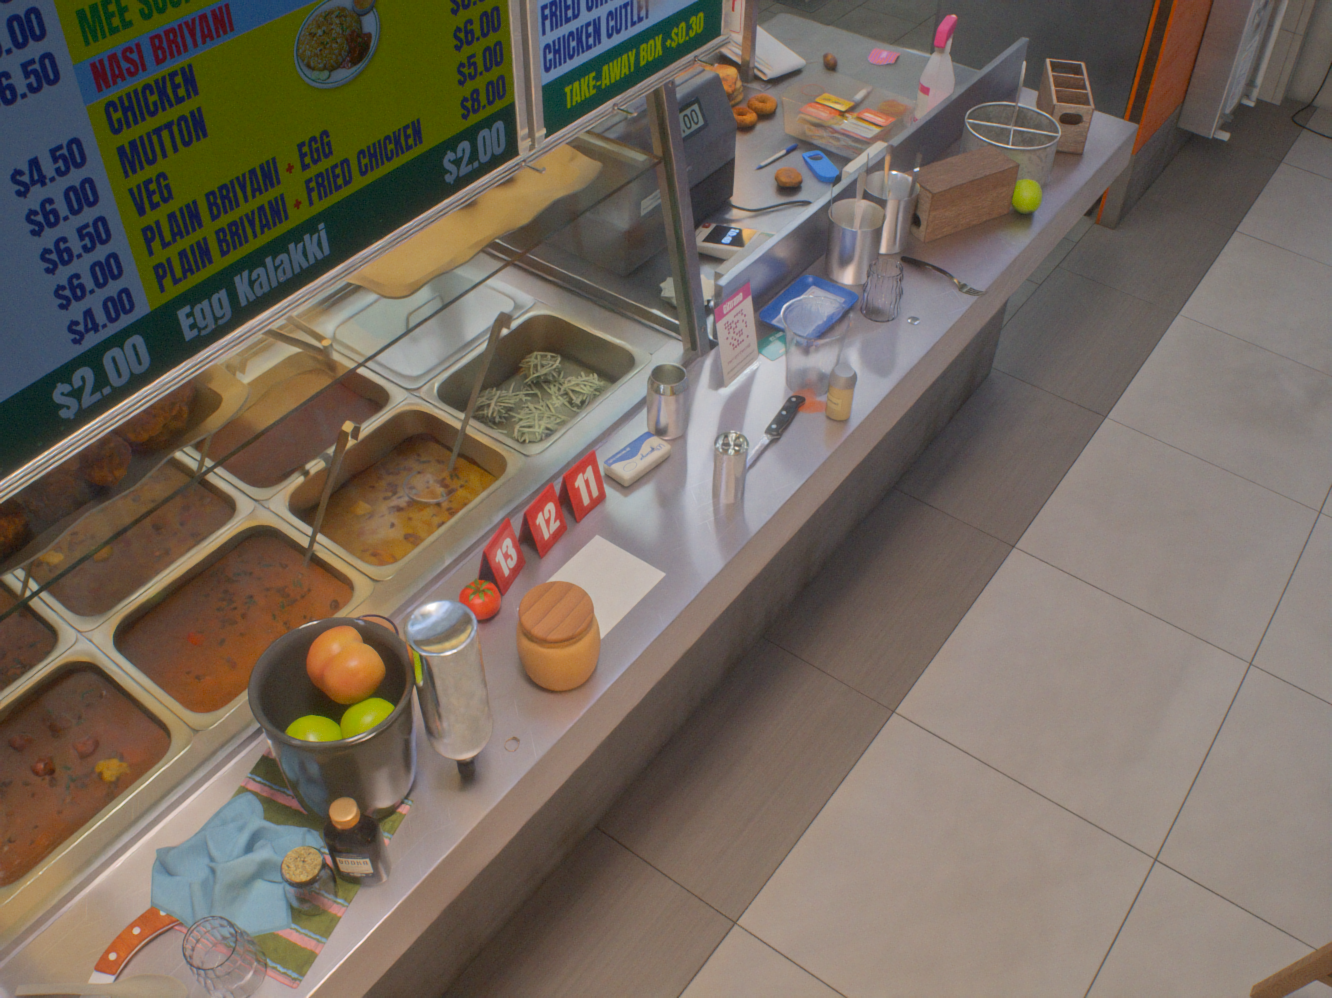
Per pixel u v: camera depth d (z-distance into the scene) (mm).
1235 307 3633
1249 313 3612
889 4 5231
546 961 2191
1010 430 3226
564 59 1446
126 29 967
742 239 2291
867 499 2932
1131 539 2939
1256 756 2488
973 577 2855
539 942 2217
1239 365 3429
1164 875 2298
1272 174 4221
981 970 2170
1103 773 2466
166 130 1043
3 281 977
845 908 2264
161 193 1069
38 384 1048
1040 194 2392
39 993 1281
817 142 2633
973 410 3284
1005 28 3768
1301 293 3690
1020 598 2808
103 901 1375
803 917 2252
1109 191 3863
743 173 2537
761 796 2439
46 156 960
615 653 1641
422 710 1380
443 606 1333
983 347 3210
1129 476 3098
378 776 1377
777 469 1896
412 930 1437
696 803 2429
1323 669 2647
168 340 1148
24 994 1281
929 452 3165
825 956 2196
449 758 1522
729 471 1795
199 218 1115
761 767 2488
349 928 1357
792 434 1954
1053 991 2137
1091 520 2986
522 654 1561
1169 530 2960
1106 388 3352
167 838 1436
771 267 2162
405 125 1281
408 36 1227
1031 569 2872
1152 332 3537
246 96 1097
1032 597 2810
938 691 2621
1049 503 3030
